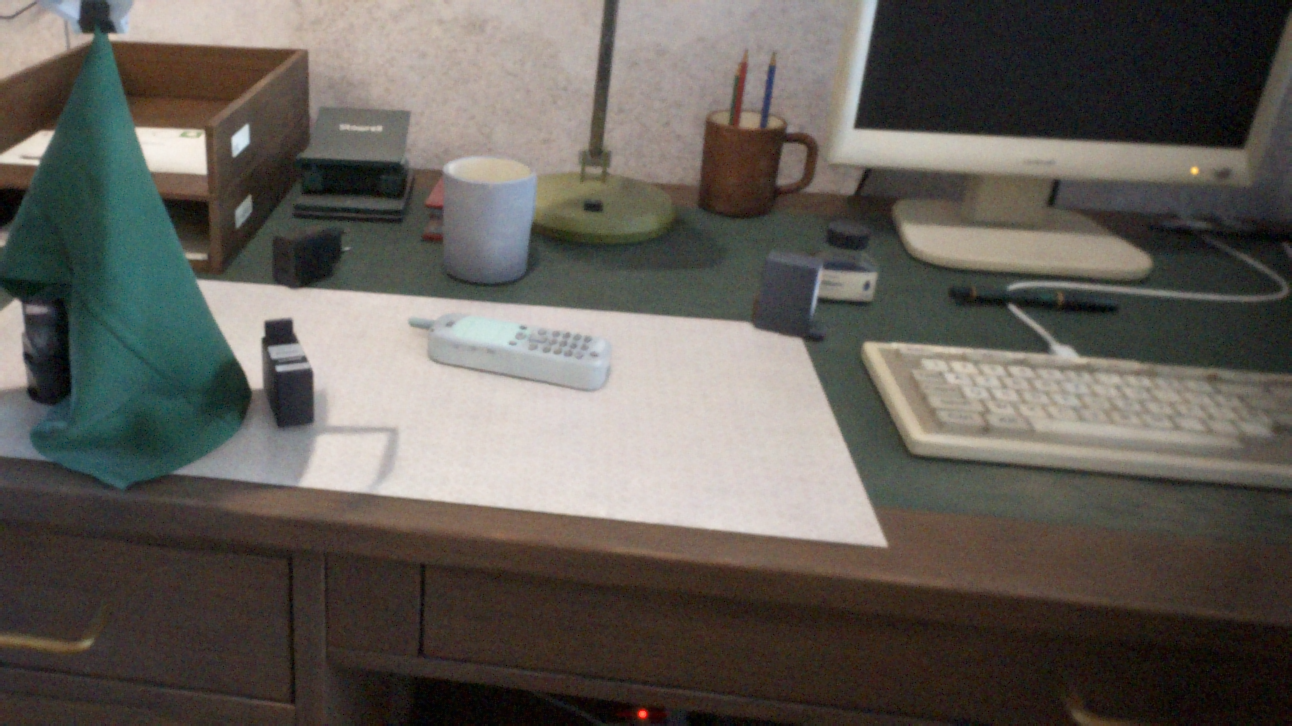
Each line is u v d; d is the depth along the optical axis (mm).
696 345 846
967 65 985
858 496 658
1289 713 610
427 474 673
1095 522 639
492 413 744
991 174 1017
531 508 641
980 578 590
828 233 922
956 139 1008
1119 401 726
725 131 1096
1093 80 973
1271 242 1083
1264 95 954
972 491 667
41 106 1126
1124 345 860
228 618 701
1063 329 886
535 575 625
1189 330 887
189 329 686
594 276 974
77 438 697
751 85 1197
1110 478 683
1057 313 915
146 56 1243
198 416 716
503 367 790
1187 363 832
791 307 854
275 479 665
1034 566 600
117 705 746
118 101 634
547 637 671
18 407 741
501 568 627
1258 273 1005
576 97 1233
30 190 647
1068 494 665
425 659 694
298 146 1205
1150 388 746
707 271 989
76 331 648
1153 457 676
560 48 1214
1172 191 1172
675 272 986
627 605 652
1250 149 972
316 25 1247
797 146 1215
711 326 878
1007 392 734
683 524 629
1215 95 962
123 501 651
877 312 911
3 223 1060
